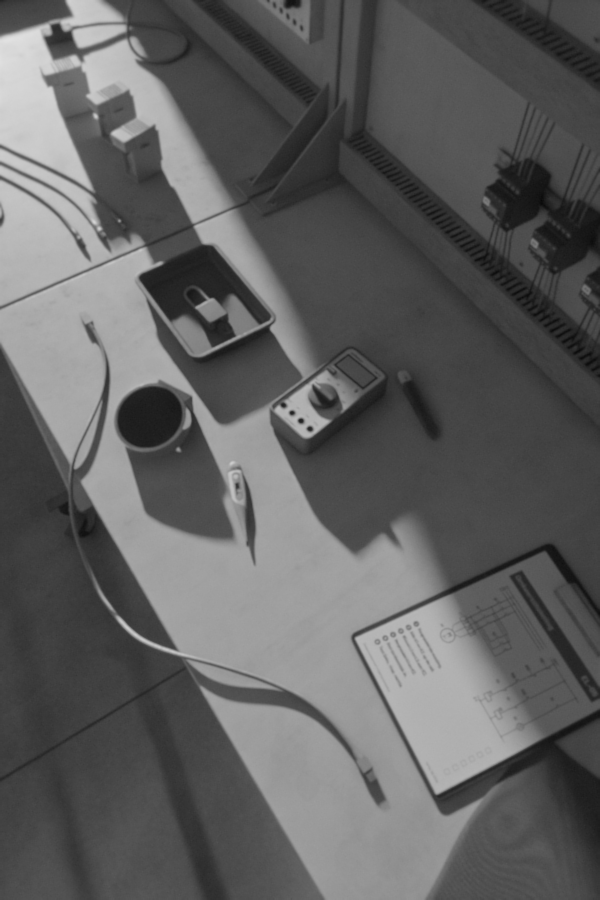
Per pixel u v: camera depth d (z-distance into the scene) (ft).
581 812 3.059
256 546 3.658
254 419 4.032
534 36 3.170
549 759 3.163
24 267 4.589
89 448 3.936
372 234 4.745
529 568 3.590
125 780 5.419
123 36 5.844
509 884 2.928
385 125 4.547
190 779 5.426
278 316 4.398
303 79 5.020
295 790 3.103
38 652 5.889
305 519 3.733
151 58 5.696
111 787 5.395
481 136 3.902
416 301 4.463
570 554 3.644
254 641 3.420
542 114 3.497
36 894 5.049
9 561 6.277
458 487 3.829
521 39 3.165
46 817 5.292
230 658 3.380
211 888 5.075
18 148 5.157
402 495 3.804
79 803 5.340
